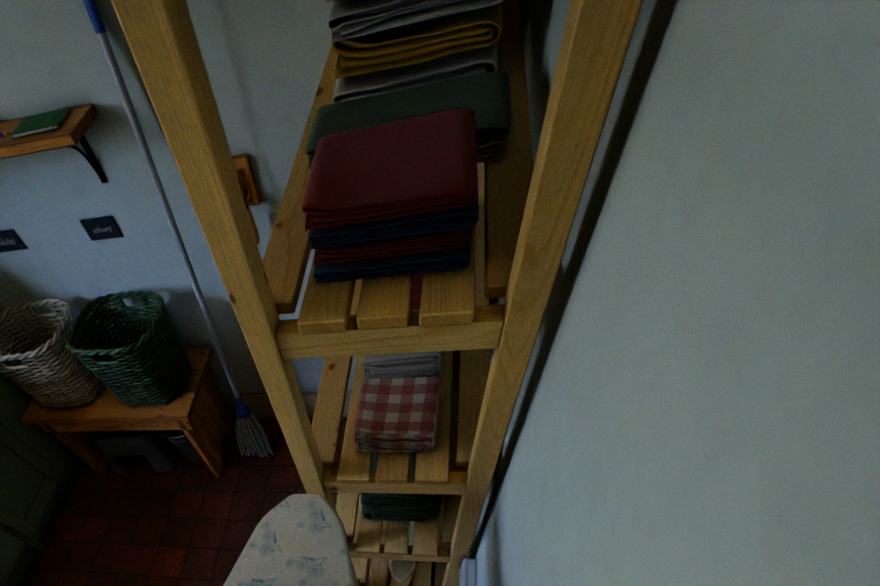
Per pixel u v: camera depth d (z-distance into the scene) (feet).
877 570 0.445
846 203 0.505
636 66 1.101
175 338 5.074
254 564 2.456
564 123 1.102
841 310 0.503
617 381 1.093
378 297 1.723
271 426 6.810
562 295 1.616
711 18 0.794
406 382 2.742
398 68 2.395
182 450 6.397
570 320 1.502
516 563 2.090
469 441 2.708
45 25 3.195
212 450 6.245
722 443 0.690
